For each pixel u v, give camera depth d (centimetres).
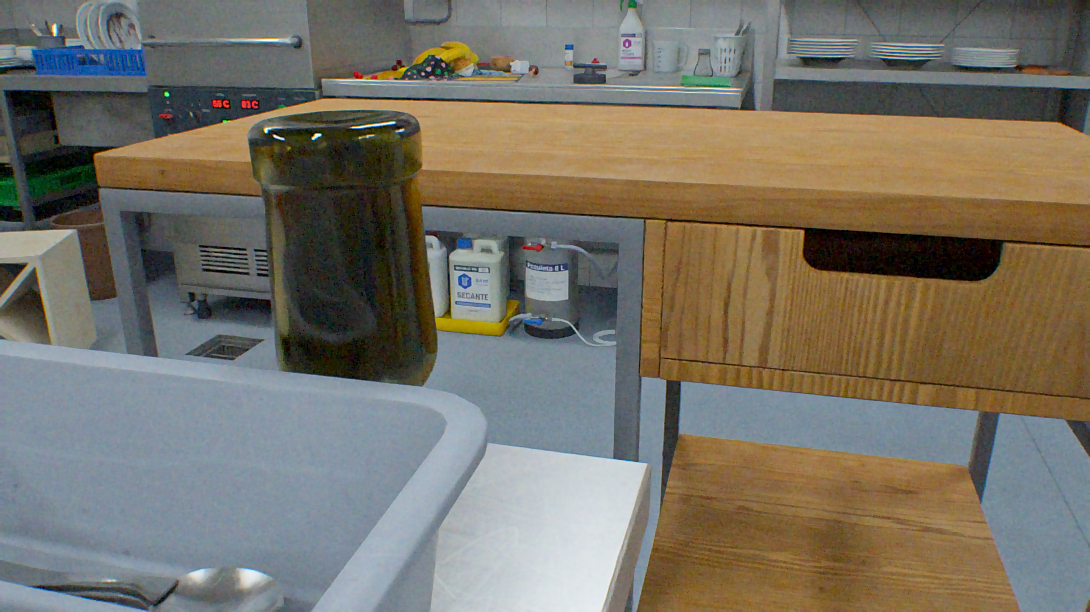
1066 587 172.6
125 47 320.9
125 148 90.8
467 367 277.7
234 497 38.0
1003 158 84.5
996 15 284.5
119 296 92.9
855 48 274.0
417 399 35.2
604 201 76.0
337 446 36.2
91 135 313.1
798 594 100.0
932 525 112.8
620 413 82.5
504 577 40.0
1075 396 71.1
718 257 74.8
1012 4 282.2
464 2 329.4
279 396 36.3
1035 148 90.2
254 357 285.6
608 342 297.2
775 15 261.7
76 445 39.6
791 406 250.7
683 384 265.2
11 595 25.0
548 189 76.9
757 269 74.3
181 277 312.6
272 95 277.7
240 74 278.0
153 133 305.8
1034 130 102.3
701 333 77.5
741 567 104.9
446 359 283.8
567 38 321.7
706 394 258.5
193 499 38.6
